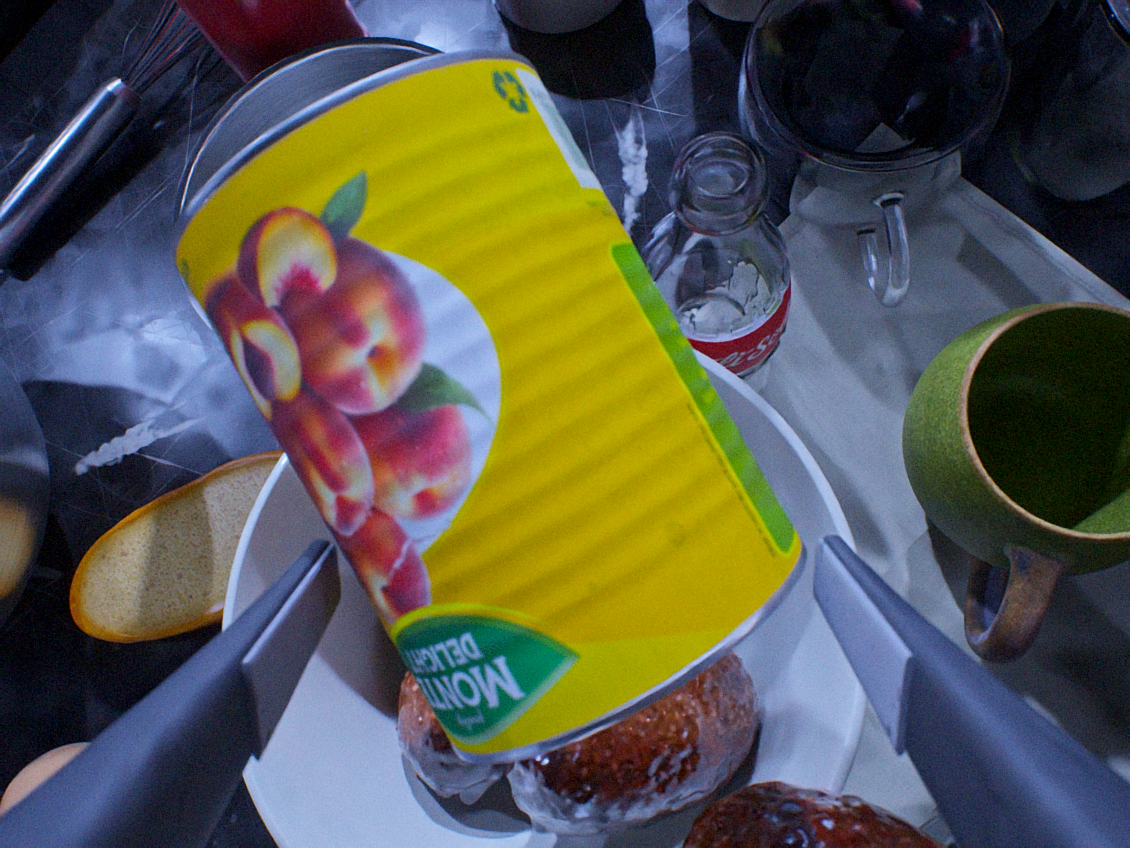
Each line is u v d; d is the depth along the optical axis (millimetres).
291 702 274
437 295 127
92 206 443
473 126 132
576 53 423
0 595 334
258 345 137
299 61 368
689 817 277
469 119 132
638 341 138
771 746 267
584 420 129
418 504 130
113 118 427
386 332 127
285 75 371
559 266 133
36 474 349
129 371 417
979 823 92
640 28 421
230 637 116
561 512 127
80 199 445
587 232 140
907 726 113
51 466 411
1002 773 89
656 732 251
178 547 370
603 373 132
